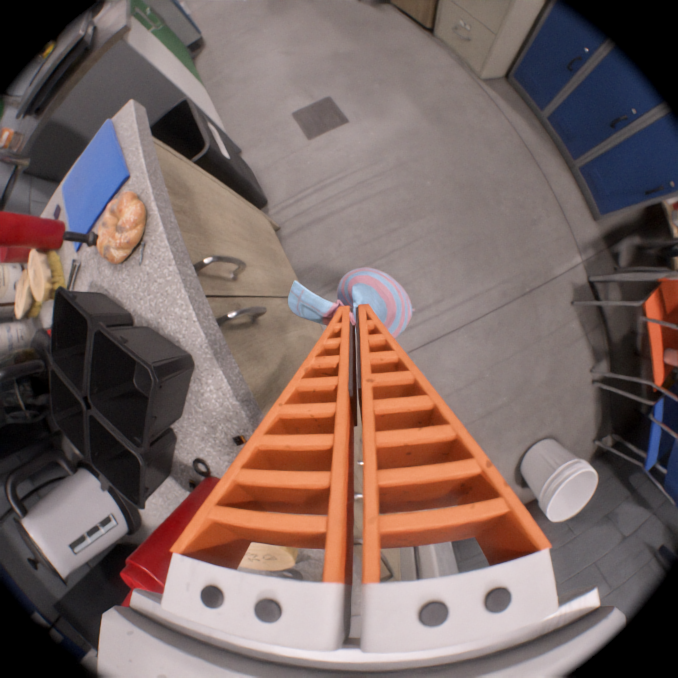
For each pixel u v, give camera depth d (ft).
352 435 0.225
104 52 0.845
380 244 3.585
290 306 0.399
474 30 1.929
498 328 3.486
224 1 2.958
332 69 3.190
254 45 3.231
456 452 0.167
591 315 3.163
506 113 2.879
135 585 0.419
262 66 3.318
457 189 3.289
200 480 0.999
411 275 3.584
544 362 3.425
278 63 3.274
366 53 3.035
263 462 0.190
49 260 0.921
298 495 0.165
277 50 3.214
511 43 1.782
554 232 3.108
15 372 0.650
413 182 3.376
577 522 2.590
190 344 0.903
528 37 1.553
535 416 3.554
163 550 0.552
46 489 1.044
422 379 0.211
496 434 3.698
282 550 0.812
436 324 3.626
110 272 0.929
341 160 3.471
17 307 0.948
